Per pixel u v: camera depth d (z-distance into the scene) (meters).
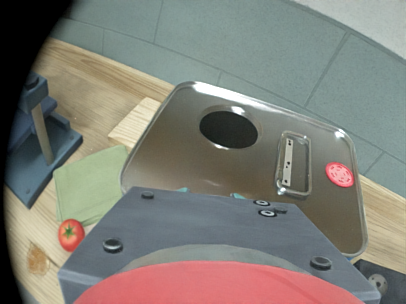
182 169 0.216
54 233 0.334
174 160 0.217
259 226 0.102
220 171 0.233
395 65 0.486
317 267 0.078
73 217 0.361
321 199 0.266
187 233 0.081
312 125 0.335
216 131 0.341
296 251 0.088
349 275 0.078
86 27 0.465
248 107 0.303
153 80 0.558
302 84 0.556
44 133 0.309
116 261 0.054
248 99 0.309
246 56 0.525
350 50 0.483
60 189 0.363
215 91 0.296
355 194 0.292
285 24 0.463
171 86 0.573
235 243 0.083
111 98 0.552
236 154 0.253
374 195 0.695
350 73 0.519
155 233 0.075
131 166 0.193
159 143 0.219
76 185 0.391
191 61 0.546
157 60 0.549
